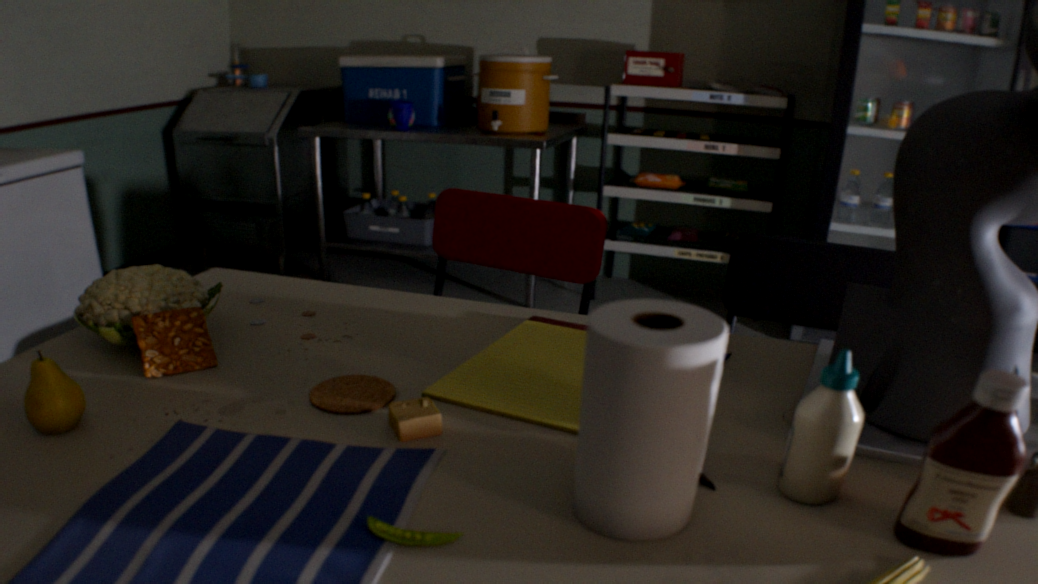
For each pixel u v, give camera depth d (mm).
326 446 766
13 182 1924
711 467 754
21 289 2009
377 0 3166
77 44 2601
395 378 928
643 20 2900
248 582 559
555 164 3284
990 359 744
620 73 3025
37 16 2384
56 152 2083
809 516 671
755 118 2950
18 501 629
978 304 727
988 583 568
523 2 3000
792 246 1417
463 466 744
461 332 1076
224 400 852
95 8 2630
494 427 822
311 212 3349
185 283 982
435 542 624
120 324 908
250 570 573
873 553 615
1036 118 649
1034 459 635
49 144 2603
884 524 656
